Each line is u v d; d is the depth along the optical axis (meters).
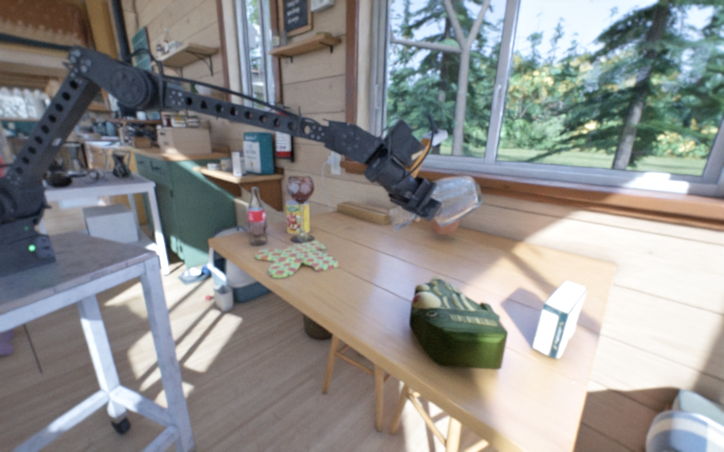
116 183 1.960
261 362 1.419
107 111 5.774
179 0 2.502
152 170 2.428
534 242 0.951
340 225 1.089
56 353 1.443
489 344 0.404
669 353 0.777
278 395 1.244
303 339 1.585
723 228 0.662
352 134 0.523
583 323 0.544
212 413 1.157
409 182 0.572
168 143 2.176
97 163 3.648
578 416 0.362
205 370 1.364
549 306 0.441
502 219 1.006
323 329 1.559
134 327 1.646
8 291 0.551
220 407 1.183
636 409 0.850
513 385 0.405
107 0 4.234
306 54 1.530
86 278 0.621
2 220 0.640
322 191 1.659
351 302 0.594
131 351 1.468
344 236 0.974
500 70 1.010
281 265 0.732
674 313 0.755
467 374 0.422
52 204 4.194
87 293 0.627
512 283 0.688
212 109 0.531
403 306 0.585
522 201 0.952
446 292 0.544
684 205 0.679
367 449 1.039
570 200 0.849
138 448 1.024
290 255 0.772
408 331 0.511
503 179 0.946
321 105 1.526
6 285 0.572
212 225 2.417
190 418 1.135
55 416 1.129
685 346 0.753
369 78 1.374
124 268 0.692
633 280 0.799
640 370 0.826
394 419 1.067
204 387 1.273
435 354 0.426
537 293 0.646
